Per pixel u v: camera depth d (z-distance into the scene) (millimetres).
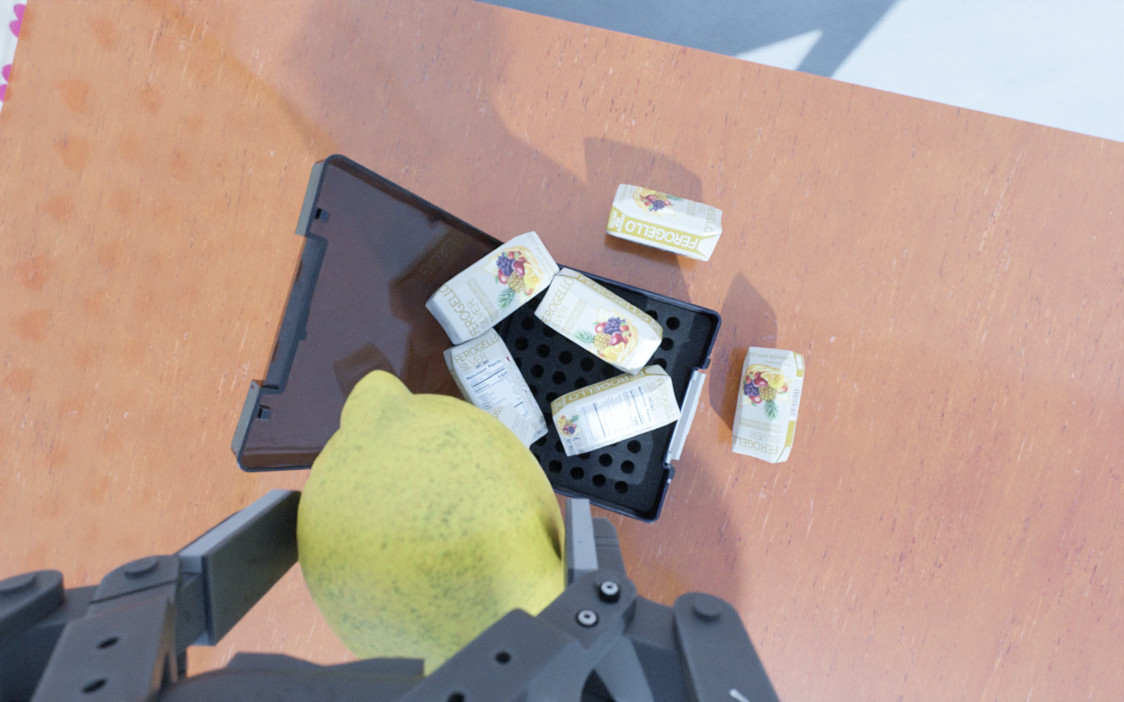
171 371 504
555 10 973
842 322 451
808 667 455
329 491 115
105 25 509
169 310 504
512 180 475
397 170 484
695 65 461
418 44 482
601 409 371
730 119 459
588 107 469
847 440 451
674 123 463
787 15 822
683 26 916
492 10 476
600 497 420
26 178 516
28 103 516
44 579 90
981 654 443
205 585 102
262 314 496
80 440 513
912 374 446
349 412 123
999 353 440
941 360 444
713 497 461
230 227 498
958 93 888
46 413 516
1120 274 432
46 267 515
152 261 505
